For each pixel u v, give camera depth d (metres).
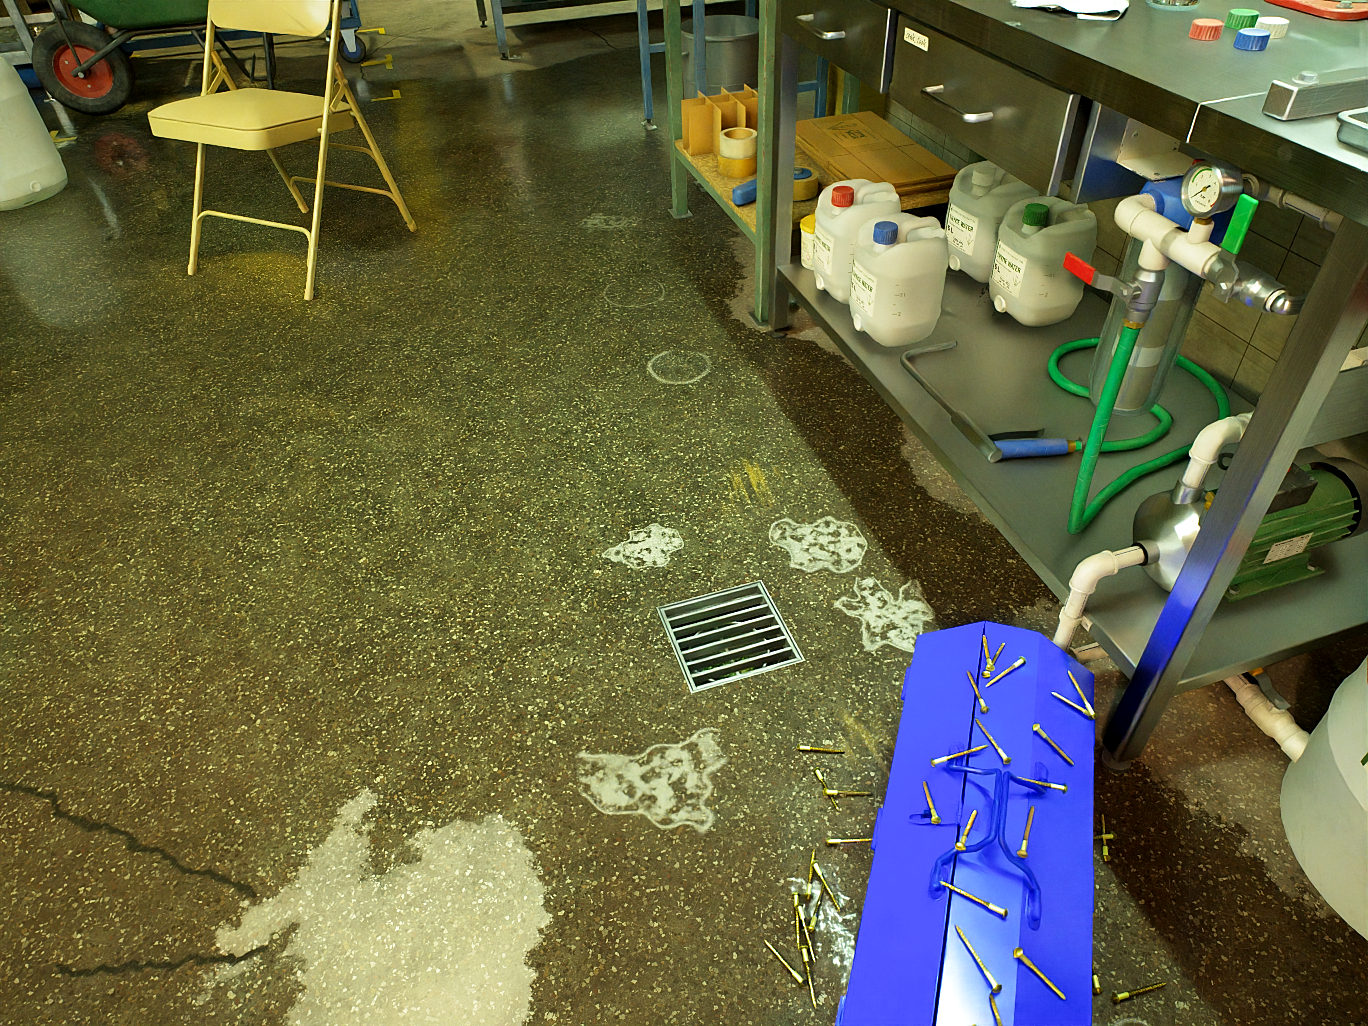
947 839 1.028
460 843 1.276
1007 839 1.018
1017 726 1.130
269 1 2.385
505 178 3.140
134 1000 1.131
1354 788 1.089
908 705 1.226
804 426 1.996
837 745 1.378
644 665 1.506
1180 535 1.230
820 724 1.407
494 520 1.792
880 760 1.356
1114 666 1.474
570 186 3.068
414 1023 1.101
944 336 1.880
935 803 1.076
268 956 1.167
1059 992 0.921
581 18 4.795
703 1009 1.103
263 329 2.396
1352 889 1.121
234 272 2.655
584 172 3.159
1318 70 0.963
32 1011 1.126
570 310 2.422
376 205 2.997
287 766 1.380
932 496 1.805
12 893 1.242
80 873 1.261
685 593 1.626
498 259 2.666
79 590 1.681
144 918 1.210
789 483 1.850
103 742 1.424
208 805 1.334
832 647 1.522
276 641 1.571
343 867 1.255
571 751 1.384
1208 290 1.887
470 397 2.123
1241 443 0.963
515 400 2.108
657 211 2.890
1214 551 1.035
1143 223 1.021
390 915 1.202
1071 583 1.271
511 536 1.755
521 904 1.208
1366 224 0.768
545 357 2.246
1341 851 1.125
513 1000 1.117
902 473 1.862
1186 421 1.634
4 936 1.197
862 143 2.511
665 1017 1.097
